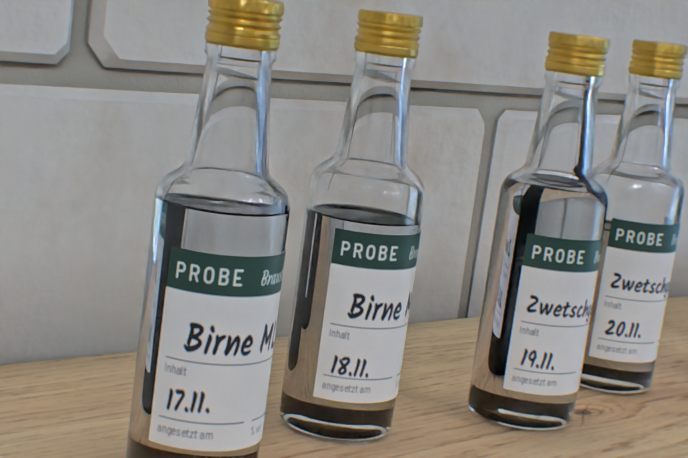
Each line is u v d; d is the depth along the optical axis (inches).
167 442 17.97
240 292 17.67
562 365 22.61
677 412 25.09
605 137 32.40
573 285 22.37
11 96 21.97
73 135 22.87
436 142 28.69
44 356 23.39
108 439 19.85
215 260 17.52
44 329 23.28
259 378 18.20
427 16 27.64
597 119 32.16
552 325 22.40
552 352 22.49
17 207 22.46
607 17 31.44
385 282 20.60
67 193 23.03
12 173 22.27
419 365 25.89
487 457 21.24
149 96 23.82
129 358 23.90
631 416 24.45
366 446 21.00
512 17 29.32
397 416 22.66
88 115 22.98
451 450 21.34
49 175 22.73
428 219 29.02
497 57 29.27
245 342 17.87
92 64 23.02
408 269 20.86
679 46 24.95
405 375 25.10
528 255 22.28
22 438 19.45
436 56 28.05
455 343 27.87
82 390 21.87
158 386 17.94
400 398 23.67
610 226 25.17
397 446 21.19
